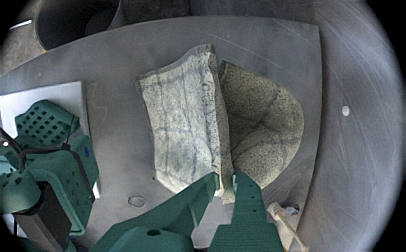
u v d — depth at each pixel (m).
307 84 0.229
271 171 0.130
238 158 0.136
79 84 0.159
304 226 0.331
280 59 0.209
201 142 0.134
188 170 0.155
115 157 0.205
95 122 0.188
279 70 0.214
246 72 0.154
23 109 0.147
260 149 0.132
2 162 0.094
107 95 0.182
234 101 0.164
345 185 0.219
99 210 0.223
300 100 0.234
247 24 0.188
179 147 0.169
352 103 0.194
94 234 0.235
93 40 0.160
